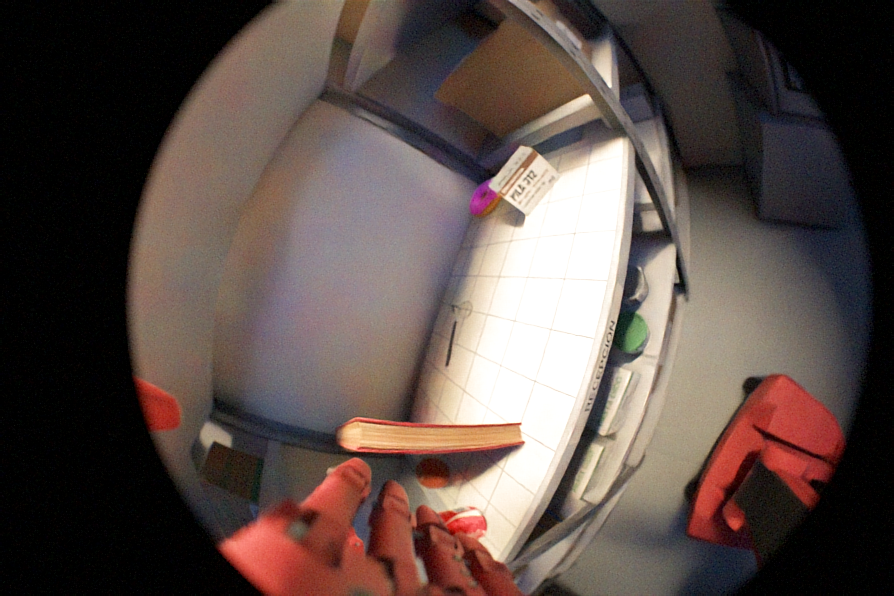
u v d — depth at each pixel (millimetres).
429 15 253
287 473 308
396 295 509
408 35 287
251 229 270
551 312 310
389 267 492
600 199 299
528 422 278
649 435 703
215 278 197
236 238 246
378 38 197
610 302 251
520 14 140
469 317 451
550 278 330
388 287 495
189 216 80
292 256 346
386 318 498
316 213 367
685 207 831
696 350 757
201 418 124
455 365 437
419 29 299
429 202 532
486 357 379
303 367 374
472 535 221
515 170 346
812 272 318
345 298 434
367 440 152
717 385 634
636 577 404
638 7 225
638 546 525
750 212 620
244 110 91
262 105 123
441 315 541
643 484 696
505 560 204
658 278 540
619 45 447
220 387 218
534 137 409
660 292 527
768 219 533
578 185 340
